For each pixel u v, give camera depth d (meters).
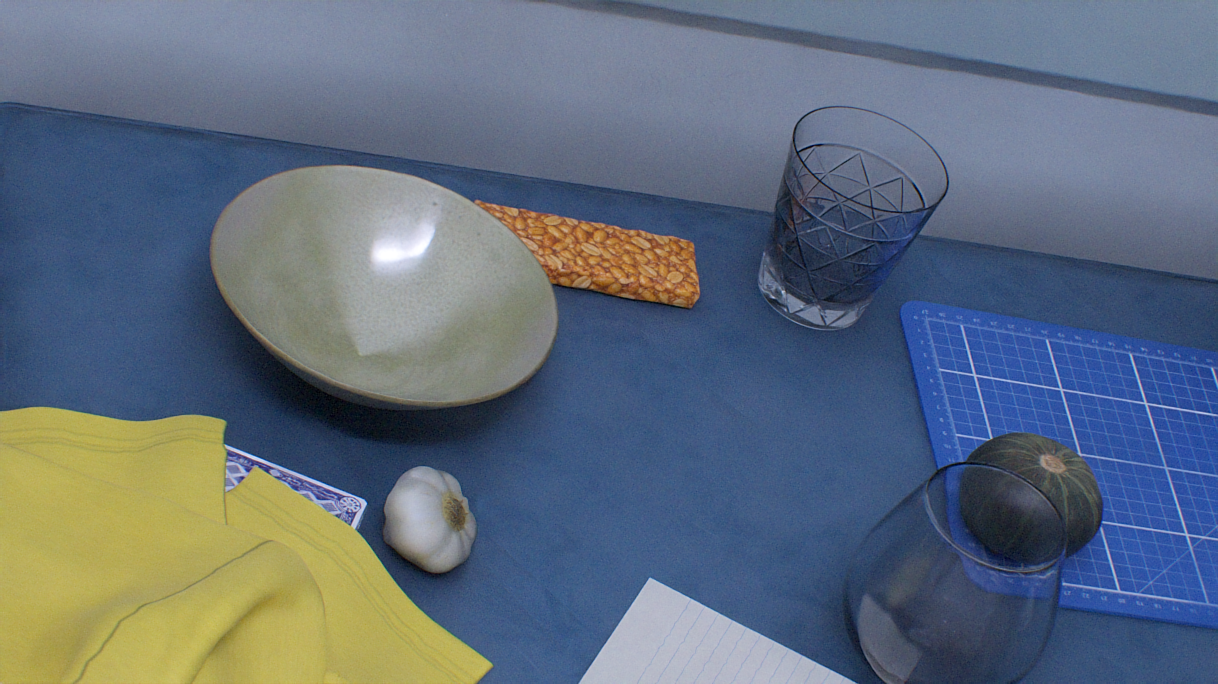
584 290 1.744
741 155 1.867
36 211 1.660
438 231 1.676
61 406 1.562
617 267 1.742
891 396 1.756
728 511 1.652
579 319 1.725
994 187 1.911
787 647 1.593
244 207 1.628
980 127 1.878
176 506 1.496
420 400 1.555
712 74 1.825
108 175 1.695
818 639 1.603
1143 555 1.717
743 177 1.878
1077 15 1.815
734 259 1.802
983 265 1.868
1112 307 1.875
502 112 1.822
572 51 1.800
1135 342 1.853
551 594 1.573
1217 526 1.754
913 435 1.737
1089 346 1.837
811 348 1.765
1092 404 1.799
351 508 1.549
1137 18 1.822
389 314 1.666
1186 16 1.826
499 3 1.771
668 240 1.772
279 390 1.618
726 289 1.780
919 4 1.794
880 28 1.802
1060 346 1.829
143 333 1.616
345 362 1.637
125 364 1.596
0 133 1.709
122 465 1.540
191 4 1.742
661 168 1.865
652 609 1.585
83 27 1.741
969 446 1.740
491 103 1.816
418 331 1.662
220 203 1.706
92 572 1.474
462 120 1.821
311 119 1.806
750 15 1.783
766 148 1.866
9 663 1.443
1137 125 1.894
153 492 1.514
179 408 1.587
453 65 1.795
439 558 1.539
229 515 1.516
